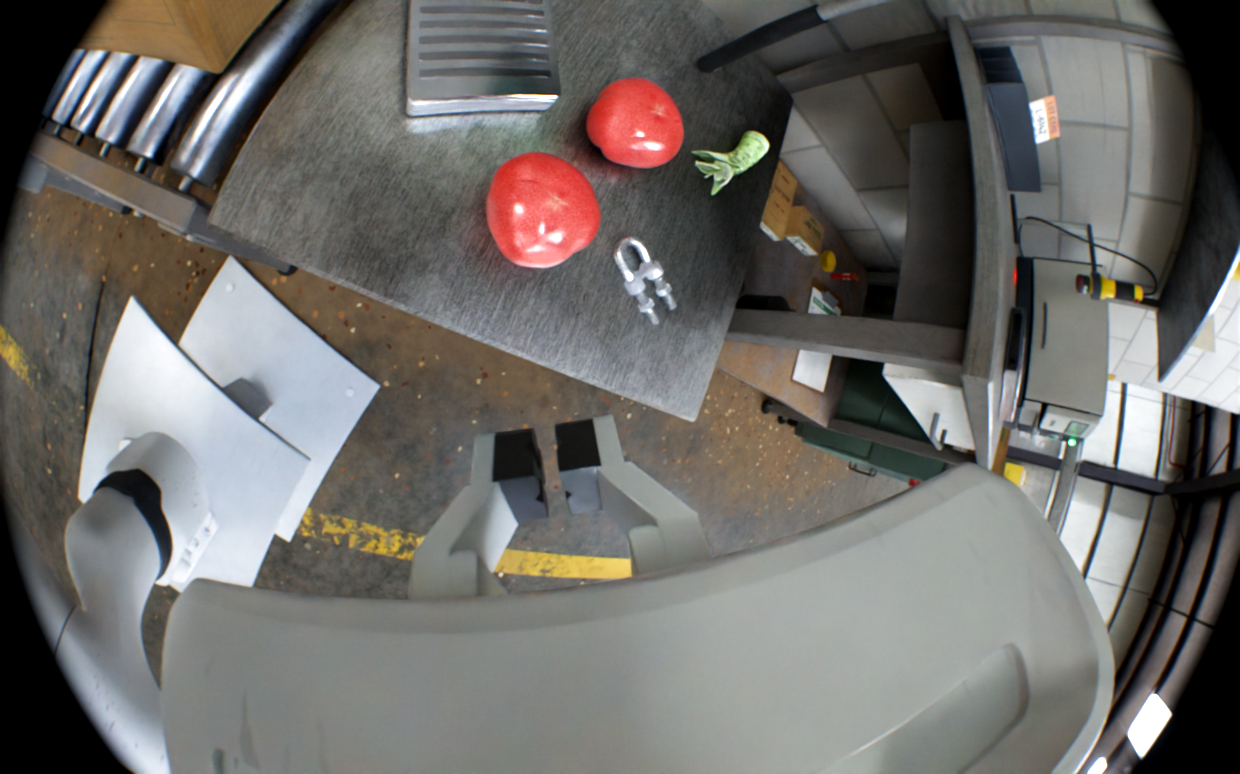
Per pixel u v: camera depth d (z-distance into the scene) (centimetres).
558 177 24.9
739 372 95.2
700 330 42.0
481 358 89.3
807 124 82.1
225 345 53.3
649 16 31.8
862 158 83.8
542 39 24.1
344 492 73.7
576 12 27.6
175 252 42.2
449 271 27.1
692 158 38.0
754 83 41.8
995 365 26.5
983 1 24.8
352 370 71.6
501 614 5.1
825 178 99.3
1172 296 26.8
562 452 8.8
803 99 74.3
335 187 21.0
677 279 39.2
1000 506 5.4
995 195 27.6
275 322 60.0
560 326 33.0
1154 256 31.1
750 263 92.0
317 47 16.6
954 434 54.2
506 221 24.5
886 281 124.1
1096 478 450.7
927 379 37.9
